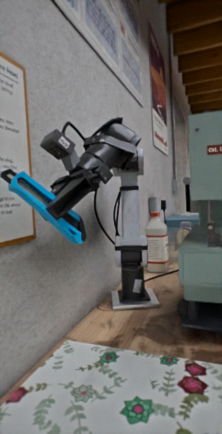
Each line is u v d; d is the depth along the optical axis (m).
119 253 0.766
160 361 0.493
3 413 0.390
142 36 1.380
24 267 0.488
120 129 0.510
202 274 0.471
